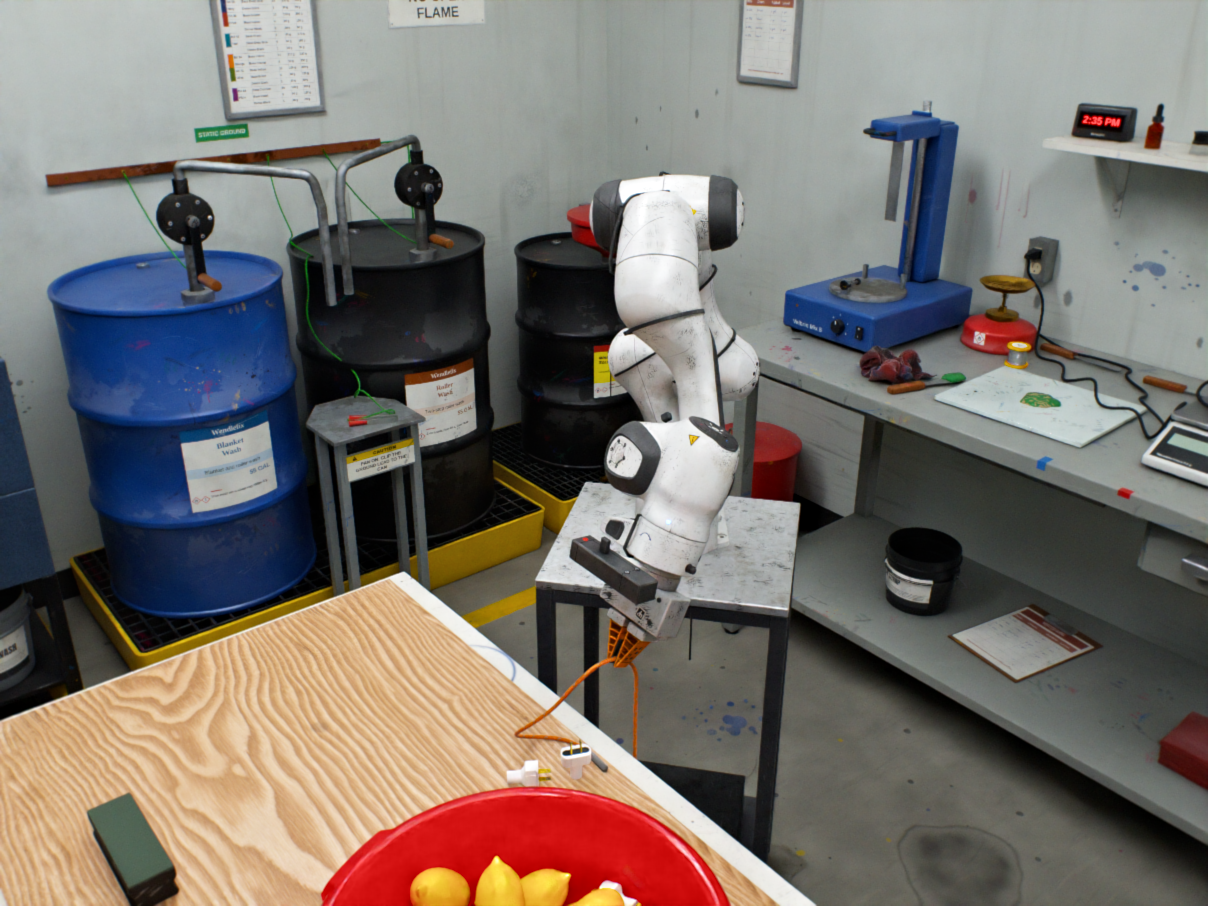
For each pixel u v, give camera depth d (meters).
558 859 1.175
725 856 1.266
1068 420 2.354
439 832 1.133
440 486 3.346
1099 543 2.953
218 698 1.522
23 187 2.920
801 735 2.802
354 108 3.435
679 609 1.305
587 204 3.688
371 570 3.247
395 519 3.196
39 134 2.903
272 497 2.998
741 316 3.792
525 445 3.971
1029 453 2.229
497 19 3.651
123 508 2.891
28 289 3.010
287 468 3.046
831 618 2.932
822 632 3.222
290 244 3.224
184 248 2.685
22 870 1.238
